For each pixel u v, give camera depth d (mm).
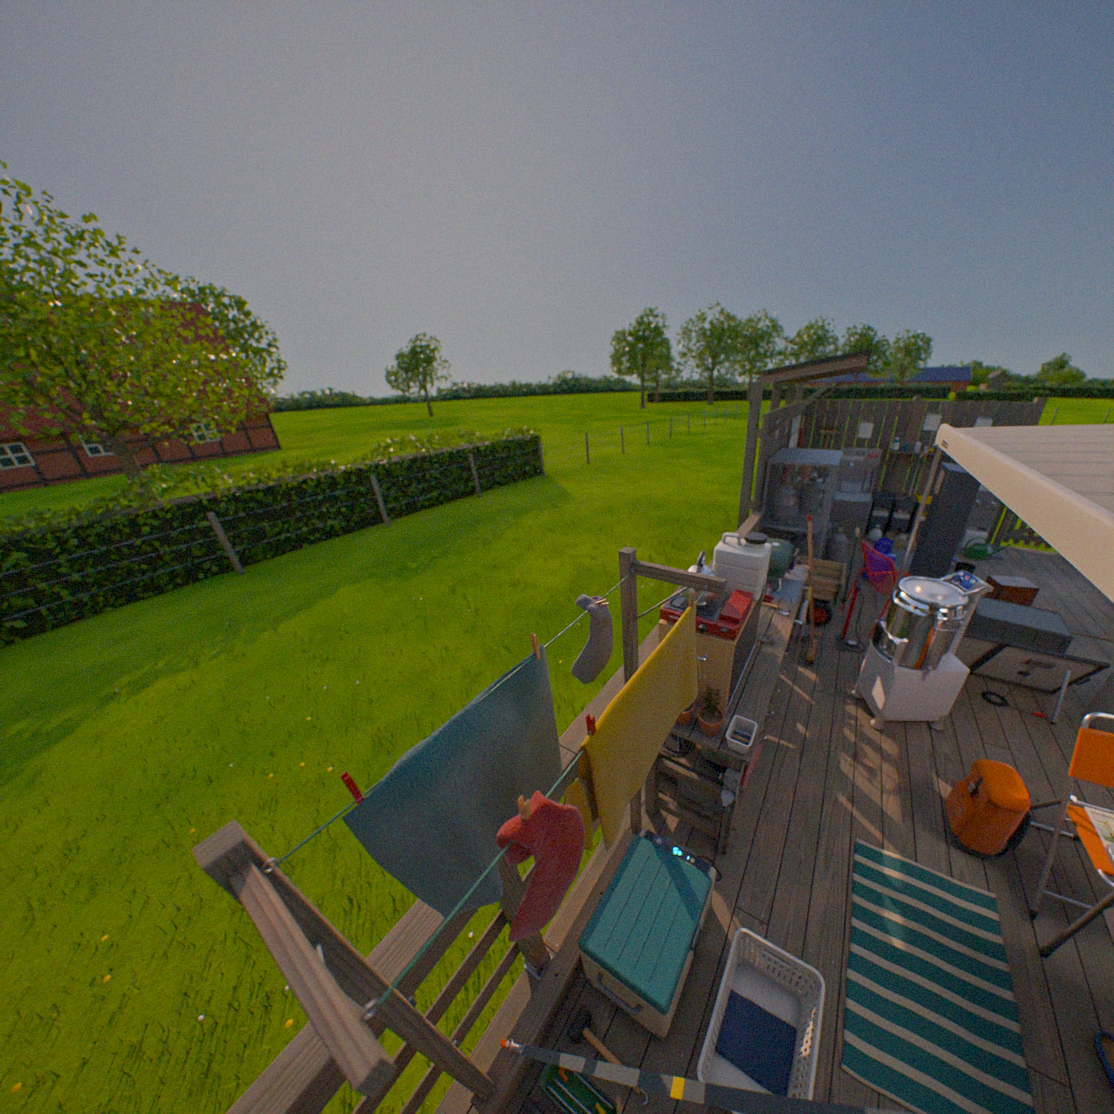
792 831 1931
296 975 348
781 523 4062
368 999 639
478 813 745
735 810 1742
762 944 1380
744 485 3675
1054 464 1200
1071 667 2355
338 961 575
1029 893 1597
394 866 617
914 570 3917
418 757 613
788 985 1370
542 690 884
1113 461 1172
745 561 1709
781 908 1632
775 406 4152
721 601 1642
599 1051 1248
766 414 3368
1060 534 823
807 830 1930
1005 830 1626
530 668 845
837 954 1474
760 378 3467
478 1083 1028
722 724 1613
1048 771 2121
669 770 1821
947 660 2317
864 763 2262
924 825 1910
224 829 446
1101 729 2294
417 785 602
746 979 1418
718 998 1239
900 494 5391
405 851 629
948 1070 1157
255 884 420
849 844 1858
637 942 1264
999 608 2990
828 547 4772
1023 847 1771
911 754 2296
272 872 471
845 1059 1206
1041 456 1324
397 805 588
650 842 1567
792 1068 1187
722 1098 534
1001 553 4881
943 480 3523
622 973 1191
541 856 513
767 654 2020
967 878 1677
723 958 1487
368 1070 292
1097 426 1830
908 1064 1181
